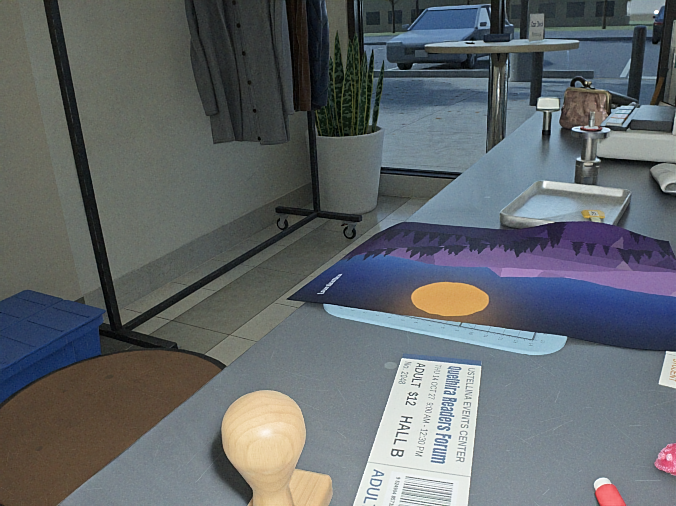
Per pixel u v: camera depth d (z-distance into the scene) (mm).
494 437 297
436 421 310
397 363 367
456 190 727
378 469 278
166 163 2657
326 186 3539
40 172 2089
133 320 2118
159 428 317
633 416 305
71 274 2270
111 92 2325
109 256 2431
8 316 1770
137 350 895
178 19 2596
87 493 272
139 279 2590
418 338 395
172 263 2768
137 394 779
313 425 314
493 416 313
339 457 289
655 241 530
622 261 495
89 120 2249
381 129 3526
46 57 2044
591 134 692
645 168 788
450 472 274
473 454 286
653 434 291
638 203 645
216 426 317
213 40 2472
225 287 2686
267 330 2285
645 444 284
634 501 251
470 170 819
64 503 267
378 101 3550
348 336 402
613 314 409
